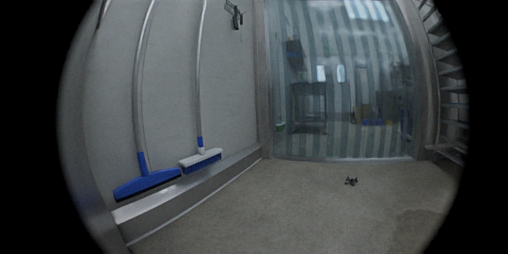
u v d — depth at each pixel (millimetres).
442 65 423
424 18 342
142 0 287
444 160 436
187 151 653
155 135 487
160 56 477
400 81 2810
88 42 106
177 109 599
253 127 1324
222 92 913
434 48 445
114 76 290
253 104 1320
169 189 511
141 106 424
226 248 356
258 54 1278
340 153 1305
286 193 743
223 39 878
